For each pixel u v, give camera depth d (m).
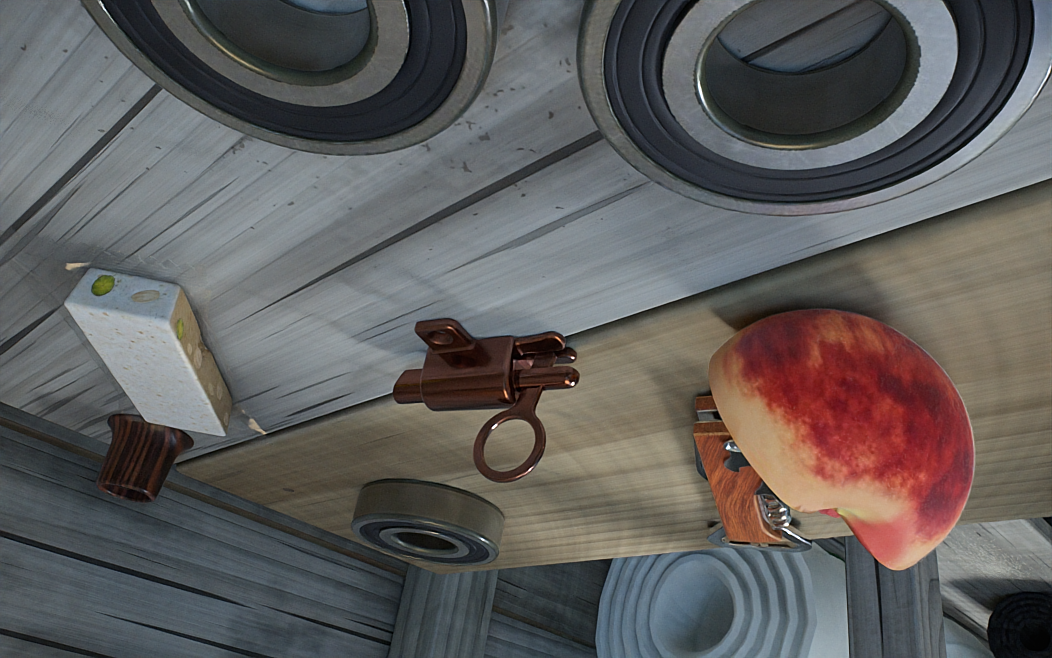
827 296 0.214
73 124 0.201
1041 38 0.119
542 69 0.165
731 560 0.556
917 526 0.183
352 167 0.199
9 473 0.423
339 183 0.205
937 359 0.231
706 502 0.351
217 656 0.470
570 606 0.681
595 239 0.209
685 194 0.159
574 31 0.156
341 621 0.534
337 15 0.157
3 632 0.400
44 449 0.439
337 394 0.315
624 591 0.605
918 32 0.122
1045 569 0.643
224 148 0.200
